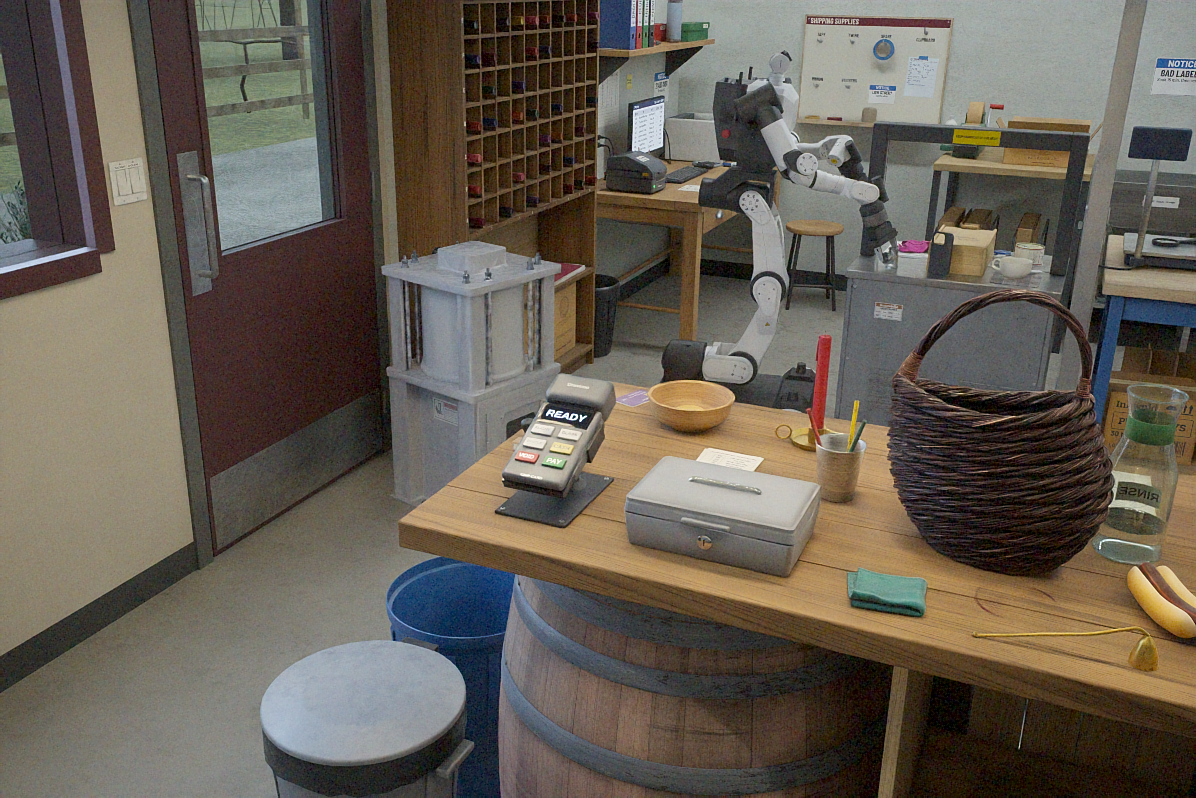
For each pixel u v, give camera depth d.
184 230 3.275
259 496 3.773
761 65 6.619
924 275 4.132
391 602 2.573
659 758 1.687
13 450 2.876
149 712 2.890
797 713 1.685
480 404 3.683
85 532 3.132
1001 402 1.627
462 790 2.569
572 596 1.728
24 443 2.902
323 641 3.200
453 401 3.832
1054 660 1.393
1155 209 5.569
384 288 4.261
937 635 1.440
